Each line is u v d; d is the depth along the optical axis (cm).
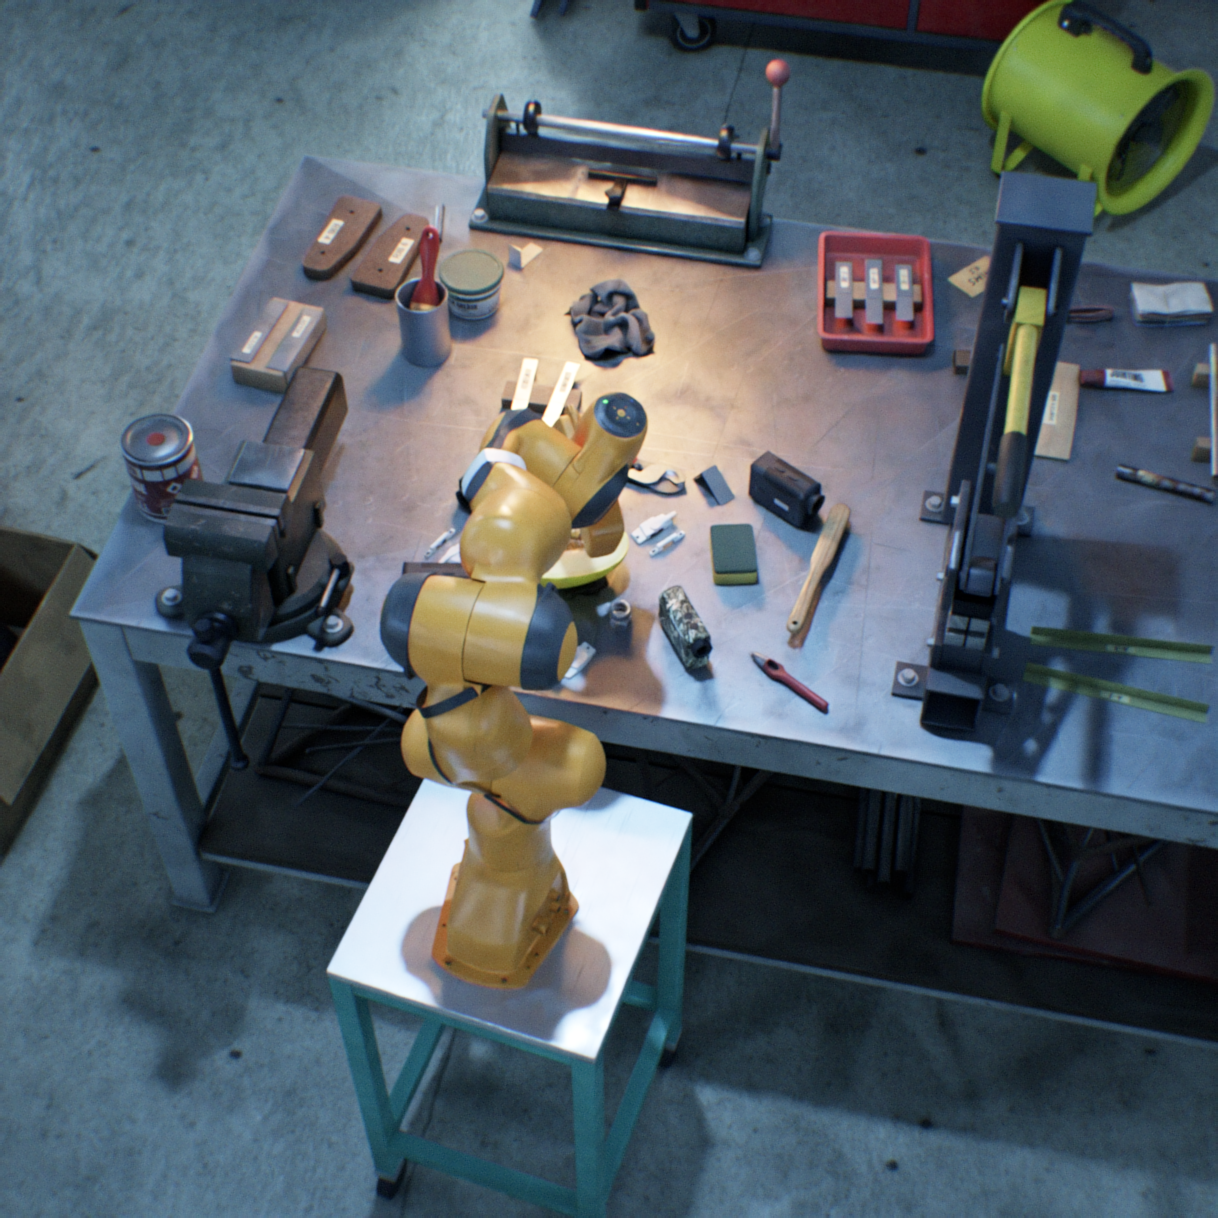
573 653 212.1
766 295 332.0
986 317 254.9
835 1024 338.8
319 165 354.4
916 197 480.2
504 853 251.3
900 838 332.1
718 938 325.3
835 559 294.5
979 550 264.5
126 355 445.4
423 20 527.9
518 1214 317.4
